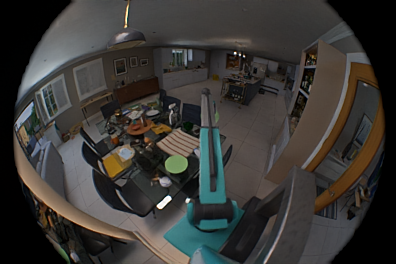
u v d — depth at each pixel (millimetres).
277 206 337
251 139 2446
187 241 344
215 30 2171
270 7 528
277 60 5547
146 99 4372
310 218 137
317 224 683
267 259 93
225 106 3852
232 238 345
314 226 685
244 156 2039
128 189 984
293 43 1469
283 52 2877
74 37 484
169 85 5213
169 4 760
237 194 1440
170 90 5358
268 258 95
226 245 319
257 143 2337
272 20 861
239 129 2750
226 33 2358
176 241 340
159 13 1004
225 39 3228
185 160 902
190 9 980
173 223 1096
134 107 1930
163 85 4885
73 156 1670
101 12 371
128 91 3745
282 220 167
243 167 1834
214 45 5157
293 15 454
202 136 542
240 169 1802
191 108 1711
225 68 7578
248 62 6878
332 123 634
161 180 764
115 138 1089
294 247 92
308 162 985
